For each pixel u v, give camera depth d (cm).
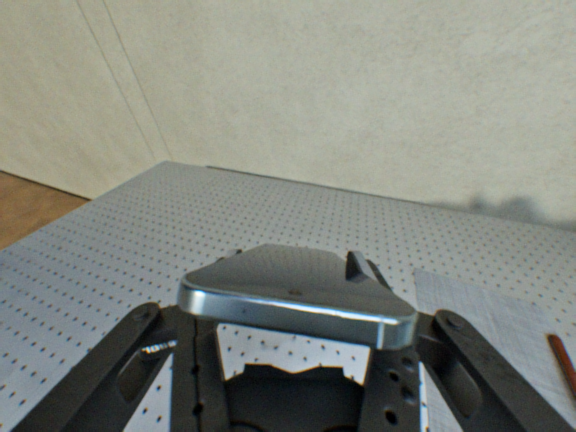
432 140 57.4
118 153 118.8
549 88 42.9
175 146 97.3
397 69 50.1
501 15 39.0
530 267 42.9
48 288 38.2
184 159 101.1
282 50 56.1
